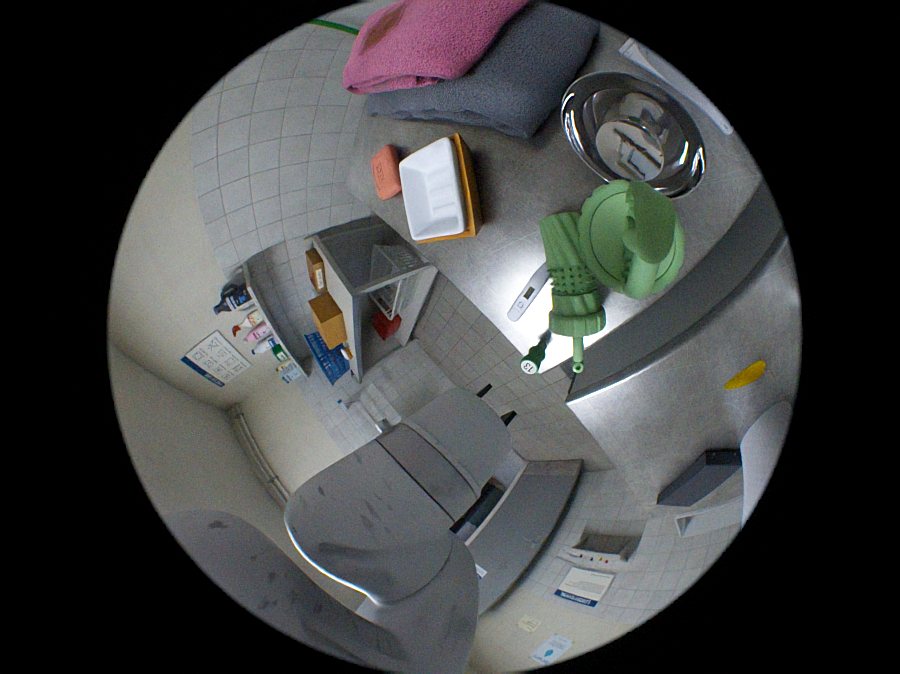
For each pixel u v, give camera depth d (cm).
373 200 31.1
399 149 21.3
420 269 113.6
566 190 13.5
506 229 19.9
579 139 8.4
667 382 13.6
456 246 25.5
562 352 22.7
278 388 147.2
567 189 13.4
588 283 13.7
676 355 12.0
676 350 12.0
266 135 23.7
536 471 187.8
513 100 7.5
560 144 10.9
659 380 14.4
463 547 6.9
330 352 137.7
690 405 11.2
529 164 14.0
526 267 20.8
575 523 104.5
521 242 19.6
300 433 137.6
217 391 81.2
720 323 6.8
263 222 57.1
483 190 18.8
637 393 17.0
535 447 195.6
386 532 5.3
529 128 9.8
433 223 22.9
